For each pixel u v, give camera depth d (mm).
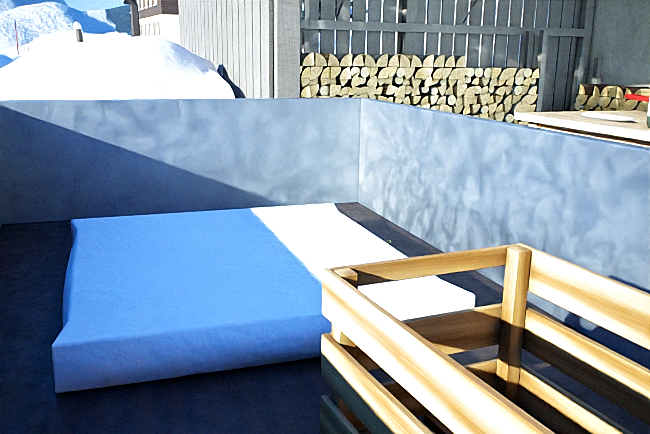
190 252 1365
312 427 876
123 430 862
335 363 765
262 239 1468
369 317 671
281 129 2074
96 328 985
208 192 2046
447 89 5972
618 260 1096
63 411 905
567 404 829
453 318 866
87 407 917
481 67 6210
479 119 1473
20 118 1821
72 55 3180
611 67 6566
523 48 6675
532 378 886
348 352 781
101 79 2881
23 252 1611
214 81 3292
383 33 6146
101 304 1078
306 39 5921
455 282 1445
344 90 5625
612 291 746
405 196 1862
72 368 943
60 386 945
